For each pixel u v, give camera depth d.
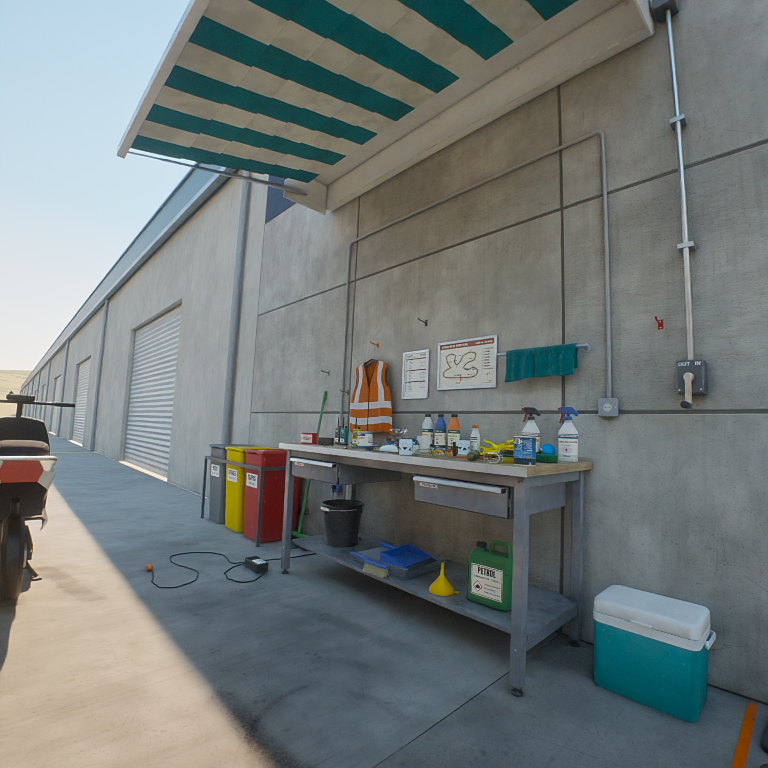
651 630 1.472
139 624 1.930
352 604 2.297
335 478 2.418
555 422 2.146
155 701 1.392
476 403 2.506
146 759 1.135
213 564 2.836
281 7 1.733
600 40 2.062
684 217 1.746
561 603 1.885
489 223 2.555
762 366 1.562
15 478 1.870
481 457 1.902
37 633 1.770
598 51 2.066
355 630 1.997
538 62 2.317
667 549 1.734
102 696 1.393
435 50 2.161
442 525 2.602
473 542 2.430
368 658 1.751
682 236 1.753
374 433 3.132
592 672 1.681
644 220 1.917
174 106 2.284
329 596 2.394
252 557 2.837
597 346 2.027
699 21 1.796
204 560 2.908
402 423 2.933
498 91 2.504
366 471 2.561
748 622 1.513
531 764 1.185
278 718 1.350
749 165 1.636
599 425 1.987
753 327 1.592
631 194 1.968
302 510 3.405
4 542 1.917
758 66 1.628
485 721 1.374
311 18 1.825
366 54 2.124
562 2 1.920
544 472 1.631
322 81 2.276
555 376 2.168
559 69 2.219
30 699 1.339
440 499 1.860
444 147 2.875
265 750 1.205
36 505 2.468
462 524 2.496
